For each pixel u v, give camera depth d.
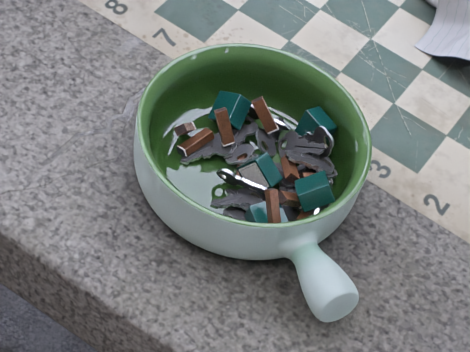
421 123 0.967
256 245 0.830
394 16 1.035
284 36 0.999
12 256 0.859
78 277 0.833
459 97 0.991
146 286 0.836
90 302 0.837
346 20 1.022
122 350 0.853
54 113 0.911
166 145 0.900
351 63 0.993
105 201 0.872
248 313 0.837
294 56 0.911
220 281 0.848
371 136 0.950
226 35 0.988
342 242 0.886
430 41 1.021
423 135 0.960
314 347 0.830
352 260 0.878
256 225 0.813
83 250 0.844
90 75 0.939
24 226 0.848
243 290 0.847
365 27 1.021
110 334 0.849
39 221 0.852
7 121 0.899
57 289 0.852
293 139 0.910
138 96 0.935
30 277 0.863
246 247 0.832
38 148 0.890
